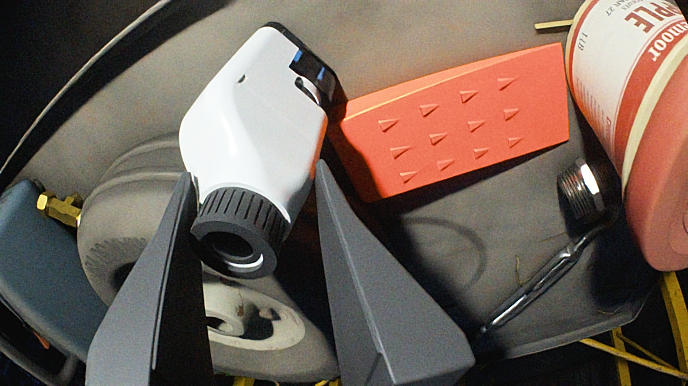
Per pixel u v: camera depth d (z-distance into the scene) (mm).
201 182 113
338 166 228
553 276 284
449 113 179
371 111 178
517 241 262
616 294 314
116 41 157
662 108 69
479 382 2721
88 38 865
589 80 128
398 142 191
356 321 89
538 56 154
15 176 272
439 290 318
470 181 225
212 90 112
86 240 181
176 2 153
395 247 279
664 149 71
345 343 107
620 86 101
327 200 108
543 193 224
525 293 297
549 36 148
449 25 156
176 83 193
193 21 164
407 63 175
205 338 113
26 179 251
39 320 238
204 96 113
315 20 162
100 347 64
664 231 88
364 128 184
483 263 285
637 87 89
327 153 222
